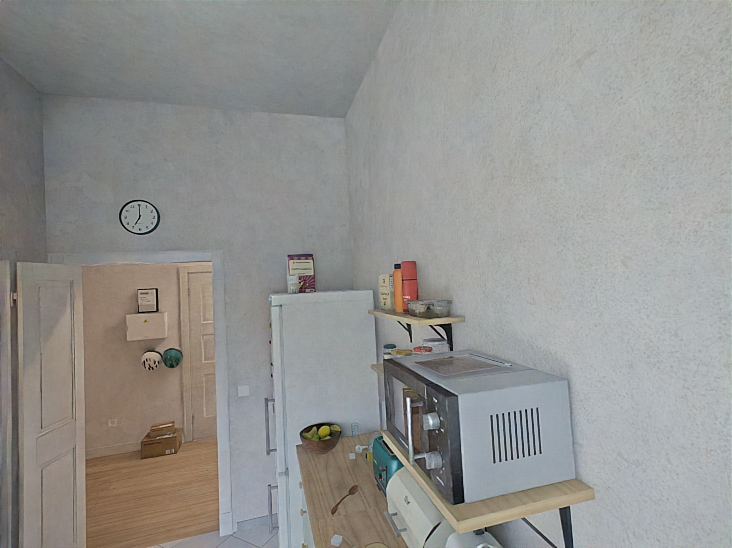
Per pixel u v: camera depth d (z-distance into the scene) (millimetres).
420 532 1185
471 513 795
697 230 644
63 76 2368
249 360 2827
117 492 3389
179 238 2730
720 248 614
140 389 4302
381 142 2225
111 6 1815
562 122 911
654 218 711
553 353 968
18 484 2127
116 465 3919
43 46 2085
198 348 4492
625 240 767
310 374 2219
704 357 643
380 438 1744
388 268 2194
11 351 2103
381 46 2158
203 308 4535
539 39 975
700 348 648
